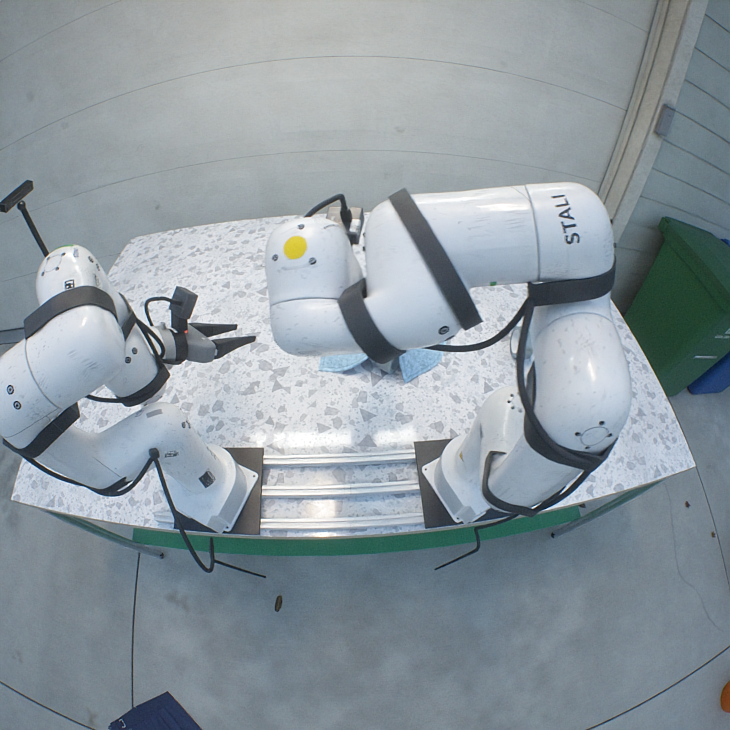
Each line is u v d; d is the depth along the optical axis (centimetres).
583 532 137.5
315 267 27.4
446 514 61.2
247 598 119.5
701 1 47.9
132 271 107.1
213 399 77.2
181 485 54.5
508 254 22.9
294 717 89.3
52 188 126.4
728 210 132.3
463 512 58.3
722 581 108.0
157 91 104.9
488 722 87.5
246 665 101.5
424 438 73.5
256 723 85.6
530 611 117.3
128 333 35.9
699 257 115.4
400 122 132.8
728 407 180.5
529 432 26.1
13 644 77.5
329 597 122.6
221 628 110.0
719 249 118.4
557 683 95.0
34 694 65.8
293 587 124.2
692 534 128.9
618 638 103.2
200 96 111.8
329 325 26.6
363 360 79.4
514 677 99.4
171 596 115.1
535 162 146.1
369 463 69.0
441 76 114.2
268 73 109.3
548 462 26.1
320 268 27.5
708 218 140.1
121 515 58.4
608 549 131.1
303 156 144.0
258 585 123.4
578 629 109.4
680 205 137.5
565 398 22.4
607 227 20.5
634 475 67.2
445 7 87.8
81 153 116.9
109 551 121.9
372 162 148.9
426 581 127.7
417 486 65.1
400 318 24.8
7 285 168.6
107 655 91.2
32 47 63.7
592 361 21.8
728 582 107.0
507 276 24.5
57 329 21.9
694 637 93.4
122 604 108.1
